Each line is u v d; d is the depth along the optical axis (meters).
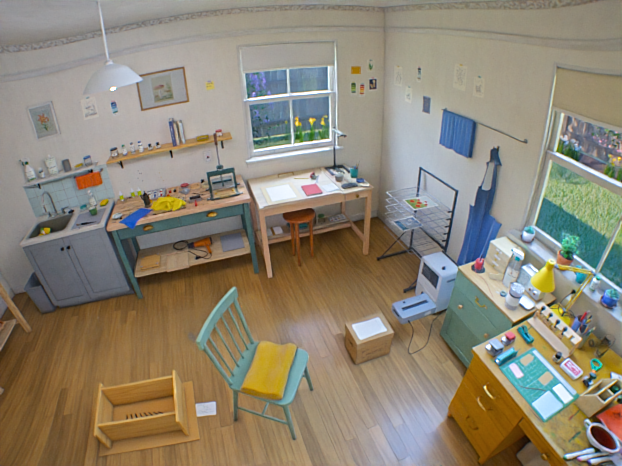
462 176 2.628
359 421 2.055
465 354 2.280
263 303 3.063
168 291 3.225
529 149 1.898
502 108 2.028
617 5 1.180
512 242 2.138
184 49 2.654
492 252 2.163
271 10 2.699
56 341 2.598
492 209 2.370
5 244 2.859
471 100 2.299
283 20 2.792
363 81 3.351
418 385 2.256
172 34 2.546
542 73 1.620
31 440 1.813
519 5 1.573
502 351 1.582
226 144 3.247
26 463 1.697
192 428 2.007
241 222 3.742
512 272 1.984
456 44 2.251
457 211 2.789
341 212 4.039
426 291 2.830
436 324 2.742
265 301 3.085
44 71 2.272
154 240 3.494
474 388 1.655
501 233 2.323
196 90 2.885
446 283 2.626
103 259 2.843
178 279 3.382
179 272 3.481
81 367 2.380
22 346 2.513
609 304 1.427
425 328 2.717
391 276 3.311
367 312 2.917
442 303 2.754
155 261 3.182
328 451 1.883
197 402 2.194
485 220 2.424
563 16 1.379
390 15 2.938
